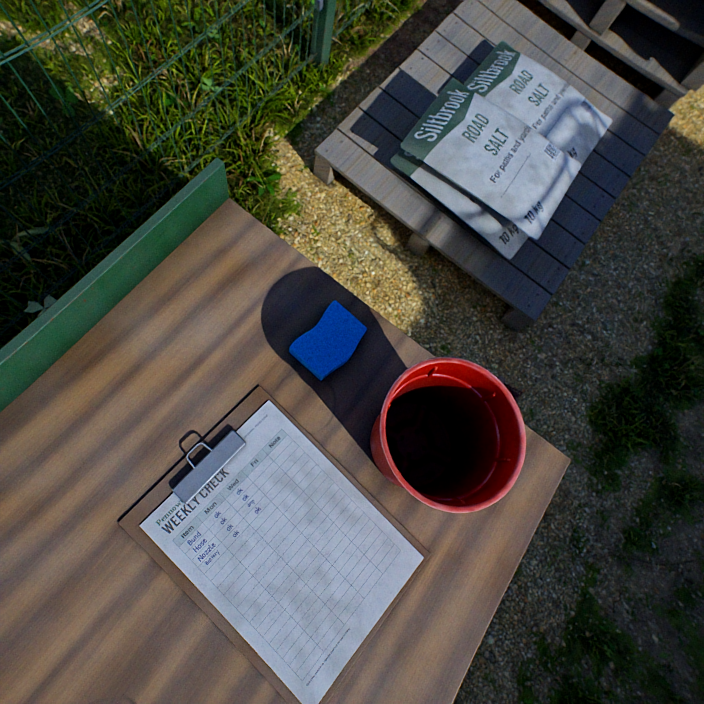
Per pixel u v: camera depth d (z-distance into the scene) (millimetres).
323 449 623
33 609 526
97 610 533
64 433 577
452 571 611
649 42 2096
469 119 1537
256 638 547
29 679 513
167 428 599
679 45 2113
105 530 556
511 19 2011
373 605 579
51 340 561
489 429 561
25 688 511
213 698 529
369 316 693
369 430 644
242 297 667
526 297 1637
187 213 635
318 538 589
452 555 616
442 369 542
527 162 1528
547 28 2031
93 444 579
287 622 557
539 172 1528
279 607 560
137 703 519
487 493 500
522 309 1620
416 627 585
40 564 537
